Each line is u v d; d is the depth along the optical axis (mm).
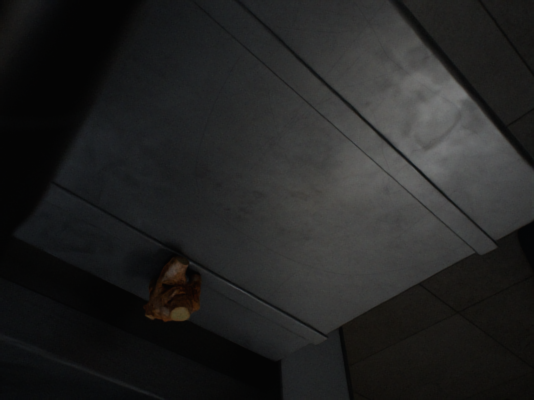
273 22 226
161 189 291
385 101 256
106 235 316
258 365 443
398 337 1979
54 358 309
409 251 336
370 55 239
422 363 2123
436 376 2204
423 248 334
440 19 1107
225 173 285
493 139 275
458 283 1757
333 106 254
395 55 239
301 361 453
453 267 1696
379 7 223
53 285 347
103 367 328
